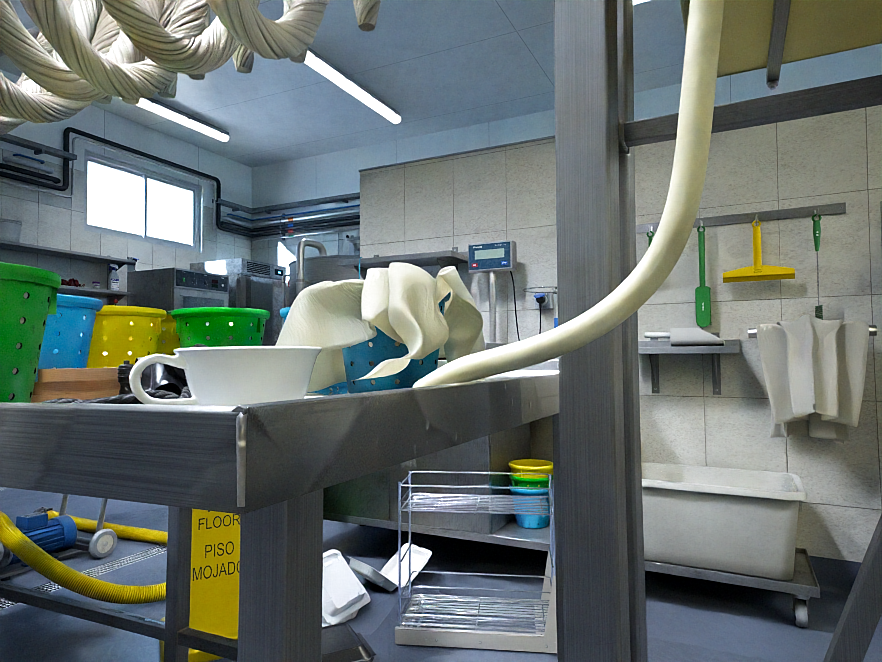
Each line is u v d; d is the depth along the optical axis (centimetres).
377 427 41.0
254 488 30.6
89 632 200.8
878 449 227.4
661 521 218.6
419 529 247.5
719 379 250.9
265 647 38.7
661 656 180.8
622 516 63.0
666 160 264.3
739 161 251.6
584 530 61.7
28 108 140.5
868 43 102.0
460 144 655.0
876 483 227.3
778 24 91.7
